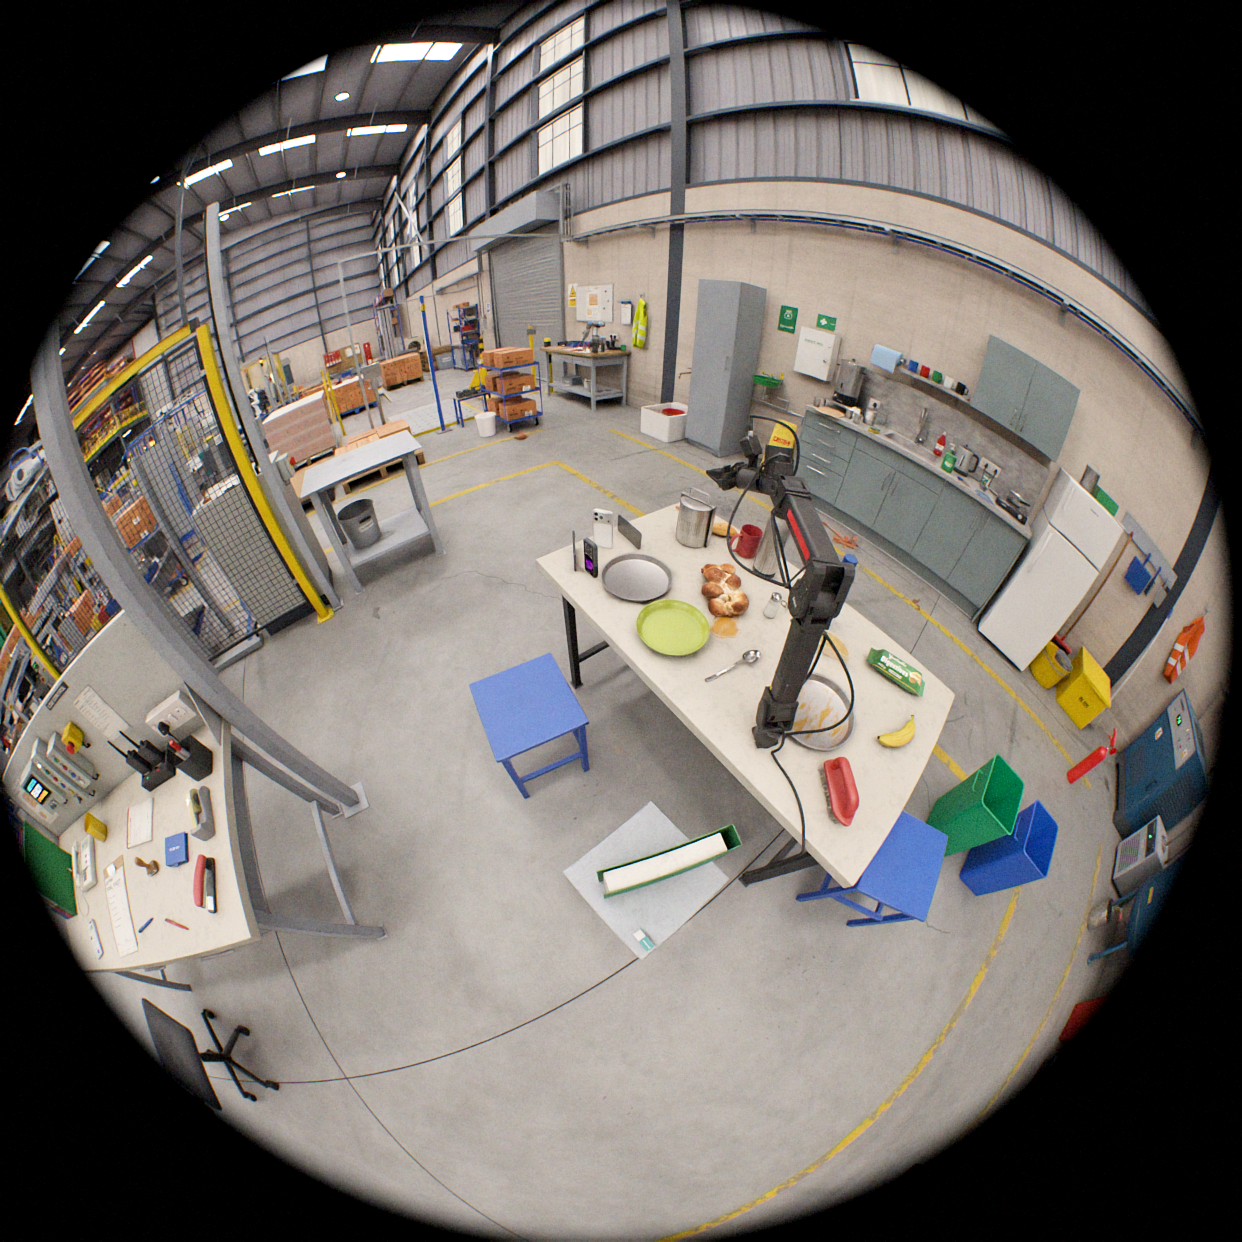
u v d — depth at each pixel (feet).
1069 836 2.616
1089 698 3.823
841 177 3.955
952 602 7.314
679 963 3.146
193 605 7.266
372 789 4.532
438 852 4.030
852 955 2.851
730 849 2.028
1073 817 2.832
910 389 6.844
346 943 2.922
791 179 4.954
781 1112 1.339
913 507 7.240
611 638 3.365
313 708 5.374
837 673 3.057
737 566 4.088
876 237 4.691
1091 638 4.212
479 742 5.185
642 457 12.072
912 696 2.829
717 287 8.391
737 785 4.730
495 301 21.299
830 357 7.993
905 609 7.134
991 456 5.707
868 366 7.526
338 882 3.052
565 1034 2.507
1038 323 2.531
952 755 4.609
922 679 2.953
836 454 8.472
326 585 6.648
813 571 1.781
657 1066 2.173
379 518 9.689
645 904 2.583
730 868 3.945
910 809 4.129
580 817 4.477
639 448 12.666
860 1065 1.571
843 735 2.618
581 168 9.829
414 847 4.035
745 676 3.065
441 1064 1.983
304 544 5.844
